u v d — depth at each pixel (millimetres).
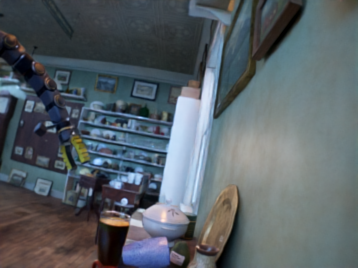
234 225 592
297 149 344
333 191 234
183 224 840
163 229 811
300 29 380
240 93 817
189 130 2704
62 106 594
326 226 231
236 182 666
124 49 4064
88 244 2461
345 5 241
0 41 472
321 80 298
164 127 4660
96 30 3513
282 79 448
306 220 276
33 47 4395
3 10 3044
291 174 349
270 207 401
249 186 545
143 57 4277
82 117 4482
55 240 2300
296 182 327
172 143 2681
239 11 982
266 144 486
